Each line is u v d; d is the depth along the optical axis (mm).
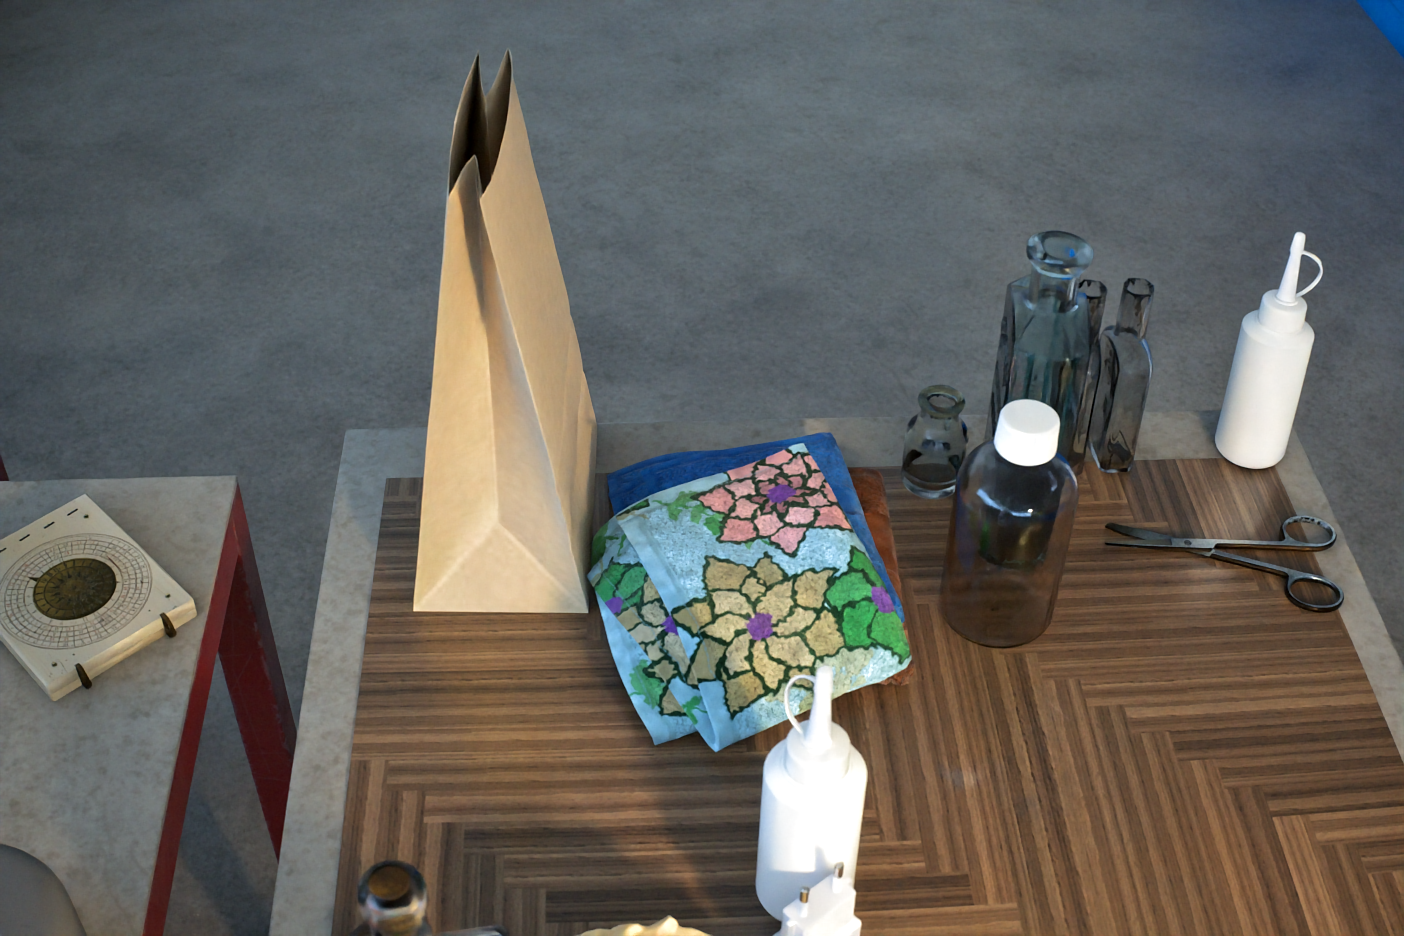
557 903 745
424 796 789
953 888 755
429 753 809
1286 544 927
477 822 778
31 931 640
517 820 780
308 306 2372
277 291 2399
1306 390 2270
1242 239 2559
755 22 3085
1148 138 2792
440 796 789
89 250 2480
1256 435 962
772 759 695
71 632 846
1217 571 916
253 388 2227
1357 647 873
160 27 3066
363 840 768
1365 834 777
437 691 840
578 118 2794
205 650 873
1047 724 830
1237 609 893
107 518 913
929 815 787
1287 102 2917
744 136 2756
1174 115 2859
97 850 757
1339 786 800
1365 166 2753
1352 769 808
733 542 859
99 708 824
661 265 2462
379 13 3102
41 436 2143
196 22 3080
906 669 839
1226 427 975
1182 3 3220
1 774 789
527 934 731
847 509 895
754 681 812
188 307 2367
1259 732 827
